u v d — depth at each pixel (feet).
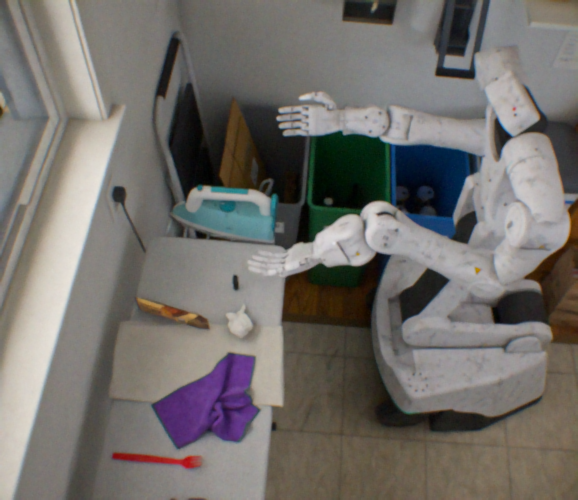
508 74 4.352
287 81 7.790
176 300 5.299
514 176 4.339
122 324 5.166
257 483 4.545
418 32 7.040
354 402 7.920
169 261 5.495
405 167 8.650
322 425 7.751
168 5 6.516
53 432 4.246
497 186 4.841
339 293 8.728
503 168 4.546
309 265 4.894
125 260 5.744
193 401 4.793
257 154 8.374
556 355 8.350
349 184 9.014
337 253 4.815
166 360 5.009
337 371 8.129
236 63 7.610
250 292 5.365
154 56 6.142
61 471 4.452
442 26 6.859
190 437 4.677
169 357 5.024
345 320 8.504
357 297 8.706
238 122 7.783
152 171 6.485
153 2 5.909
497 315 7.688
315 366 8.155
